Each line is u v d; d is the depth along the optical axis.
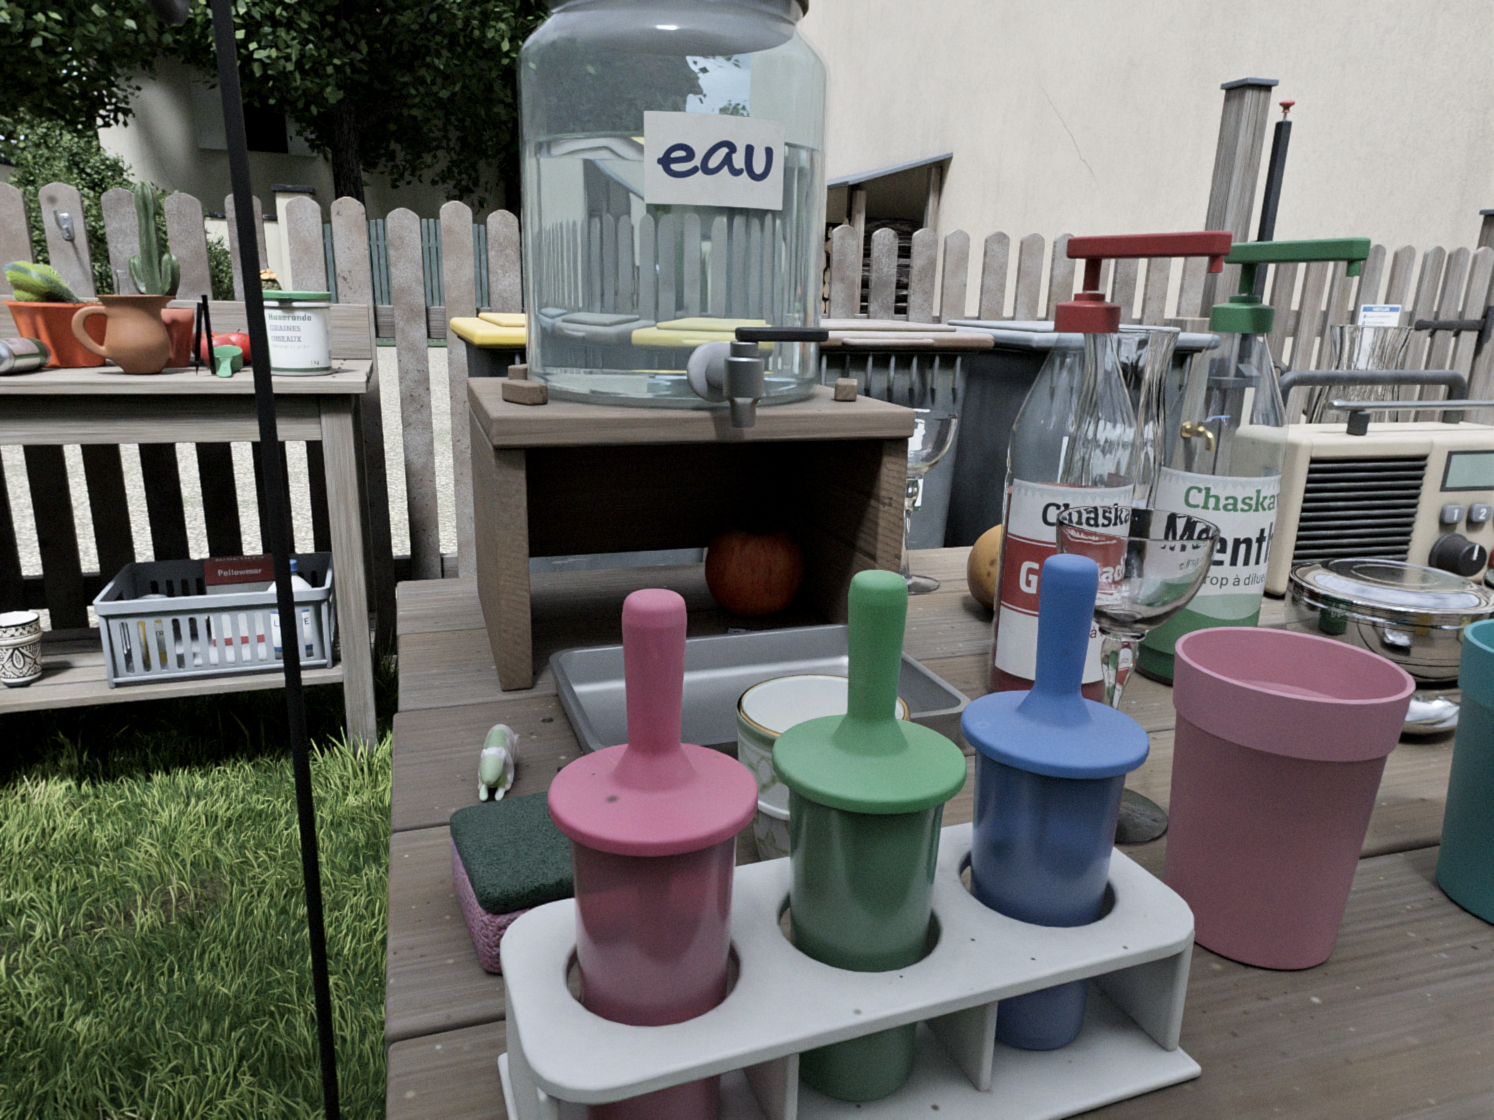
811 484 0.737
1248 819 0.352
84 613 2.385
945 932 0.294
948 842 0.341
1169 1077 0.309
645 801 0.250
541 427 0.548
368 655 2.044
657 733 0.252
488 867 0.356
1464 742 0.400
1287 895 0.354
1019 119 6.310
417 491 2.542
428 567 2.599
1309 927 0.359
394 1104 0.297
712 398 0.574
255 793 2.044
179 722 2.244
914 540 2.197
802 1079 0.303
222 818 1.901
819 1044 0.255
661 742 0.253
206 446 2.372
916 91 7.513
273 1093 1.253
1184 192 5.038
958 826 0.351
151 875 1.719
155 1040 1.375
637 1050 0.246
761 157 0.556
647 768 0.253
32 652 1.944
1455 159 3.774
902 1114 0.291
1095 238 0.520
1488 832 0.391
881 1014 0.261
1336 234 4.250
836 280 2.736
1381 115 4.038
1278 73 4.483
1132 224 5.400
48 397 1.769
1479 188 3.698
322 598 2.017
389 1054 0.317
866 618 0.267
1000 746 0.291
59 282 1.882
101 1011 1.425
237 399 1.858
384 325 2.440
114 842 1.863
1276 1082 0.314
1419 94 3.891
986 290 2.880
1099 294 0.534
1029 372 2.184
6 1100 1.252
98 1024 1.421
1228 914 0.365
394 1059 0.314
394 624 2.610
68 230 2.184
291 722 0.738
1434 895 0.415
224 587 2.131
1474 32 3.693
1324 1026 0.339
